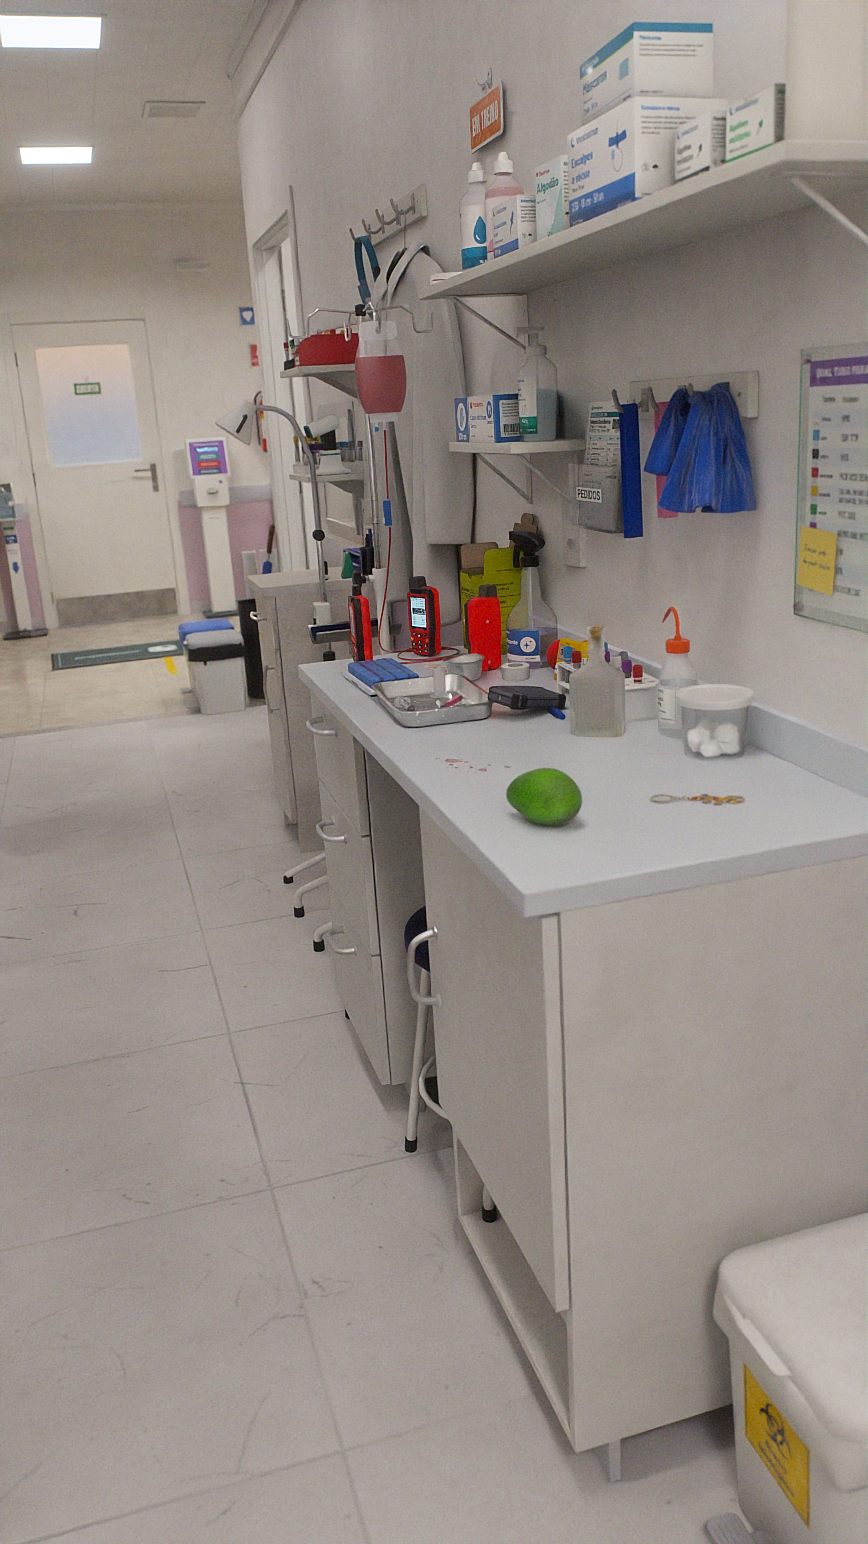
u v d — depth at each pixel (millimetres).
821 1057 1387
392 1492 1499
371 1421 1608
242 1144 2251
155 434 8246
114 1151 2253
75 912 3392
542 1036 1279
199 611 8661
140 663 6949
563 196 1750
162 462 8309
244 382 8325
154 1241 1995
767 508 1564
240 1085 2453
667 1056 1319
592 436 2028
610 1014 1280
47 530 8208
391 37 2823
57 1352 1763
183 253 7982
